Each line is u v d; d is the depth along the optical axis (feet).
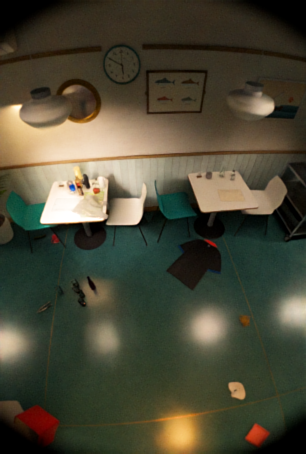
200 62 6.211
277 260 9.335
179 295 8.330
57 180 9.050
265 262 9.274
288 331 7.399
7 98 6.283
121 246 9.758
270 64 6.324
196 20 5.292
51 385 6.293
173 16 5.181
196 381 6.477
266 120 7.919
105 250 9.615
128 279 8.737
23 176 8.660
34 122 5.060
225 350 7.067
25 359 6.740
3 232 9.207
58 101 5.287
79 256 9.404
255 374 6.550
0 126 6.943
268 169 9.828
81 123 7.309
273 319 7.702
